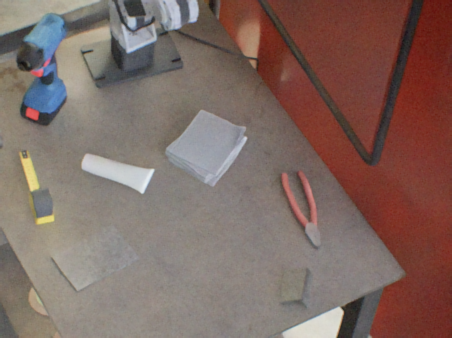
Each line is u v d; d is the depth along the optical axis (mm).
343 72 2717
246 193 2853
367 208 2987
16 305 3393
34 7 3215
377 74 2578
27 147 2889
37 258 2724
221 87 3023
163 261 2738
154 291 2695
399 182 2806
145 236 2772
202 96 3004
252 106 2996
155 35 2981
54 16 2796
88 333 2629
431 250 2791
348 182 3024
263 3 2979
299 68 3033
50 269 2710
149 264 2732
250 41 3219
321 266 2755
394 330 3096
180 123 2954
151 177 2862
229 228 2797
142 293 2690
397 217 2873
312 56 2834
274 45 3107
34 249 2736
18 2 3221
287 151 2927
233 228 2798
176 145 2878
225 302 2690
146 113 2965
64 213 2793
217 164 2853
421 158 2685
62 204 2807
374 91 2613
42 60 2762
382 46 2522
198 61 3065
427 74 2545
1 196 2809
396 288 3005
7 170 2850
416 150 2691
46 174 2850
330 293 2718
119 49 2970
